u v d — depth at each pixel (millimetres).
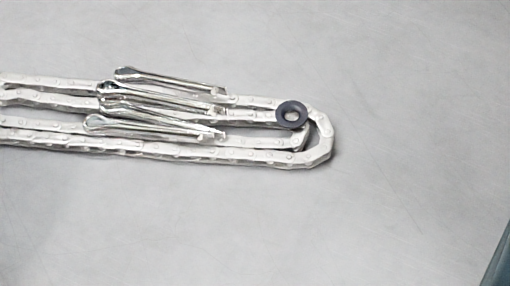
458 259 413
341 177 436
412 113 452
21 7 494
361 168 438
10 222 430
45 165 444
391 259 415
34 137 445
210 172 440
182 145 440
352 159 441
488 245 416
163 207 431
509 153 440
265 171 439
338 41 475
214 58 472
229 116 447
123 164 443
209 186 436
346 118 452
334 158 441
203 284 412
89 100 454
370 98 458
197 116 447
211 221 427
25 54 478
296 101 445
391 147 443
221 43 477
